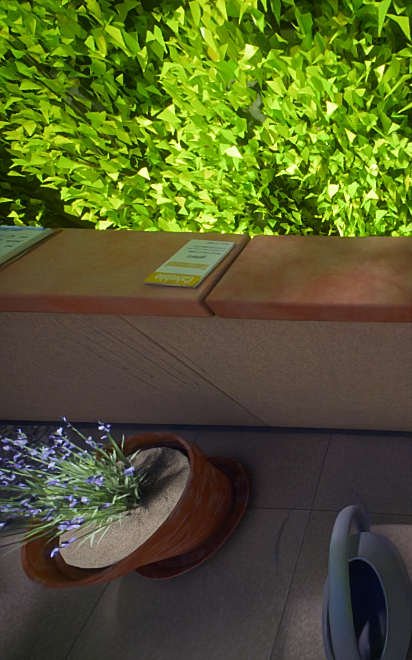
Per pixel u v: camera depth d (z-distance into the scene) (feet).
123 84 2.006
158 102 2.321
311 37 1.717
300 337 1.426
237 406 2.244
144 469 1.804
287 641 1.765
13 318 1.470
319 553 2.006
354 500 2.192
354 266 1.306
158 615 1.882
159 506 1.673
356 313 1.180
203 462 1.829
